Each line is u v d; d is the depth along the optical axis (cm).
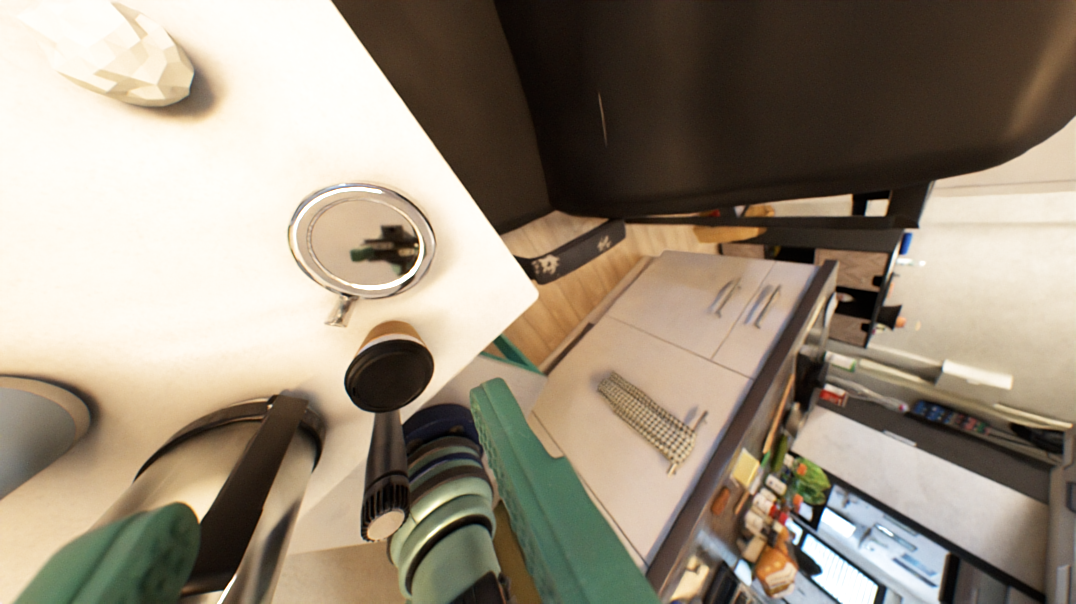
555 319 137.2
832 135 28.7
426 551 29.6
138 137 17.9
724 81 33.1
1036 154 86.1
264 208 22.0
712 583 85.9
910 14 22.7
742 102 33.0
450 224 30.7
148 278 19.4
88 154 17.0
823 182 31.5
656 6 32.9
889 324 176.9
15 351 17.0
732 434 71.0
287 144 22.0
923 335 191.1
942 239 151.8
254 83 20.3
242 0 19.2
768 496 93.9
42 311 17.3
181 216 19.6
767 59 29.7
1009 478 188.5
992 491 92.6
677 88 36.5
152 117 18.1
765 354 84.3
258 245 22.2
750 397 75.5
